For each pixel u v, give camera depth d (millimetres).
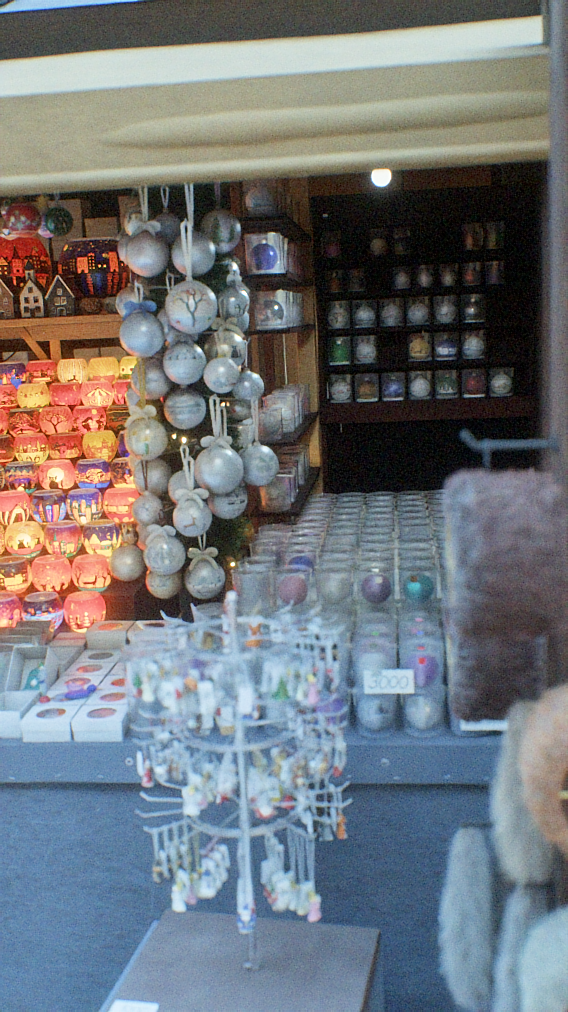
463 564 1083
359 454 3709
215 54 1969
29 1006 2138
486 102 1402
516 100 1397
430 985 2028
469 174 4493
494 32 1902
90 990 2104
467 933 1437
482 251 3517
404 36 2022
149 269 2218
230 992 1689
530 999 1165
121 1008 1662
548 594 1076
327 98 1429
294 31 2161
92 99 1461
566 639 1155
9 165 1491
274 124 1437
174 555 2311
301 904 1593
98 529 2814
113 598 2709
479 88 1403
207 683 1469
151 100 1453
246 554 4930
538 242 3412
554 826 1079
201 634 1742
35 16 2185
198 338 2372
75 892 2068
